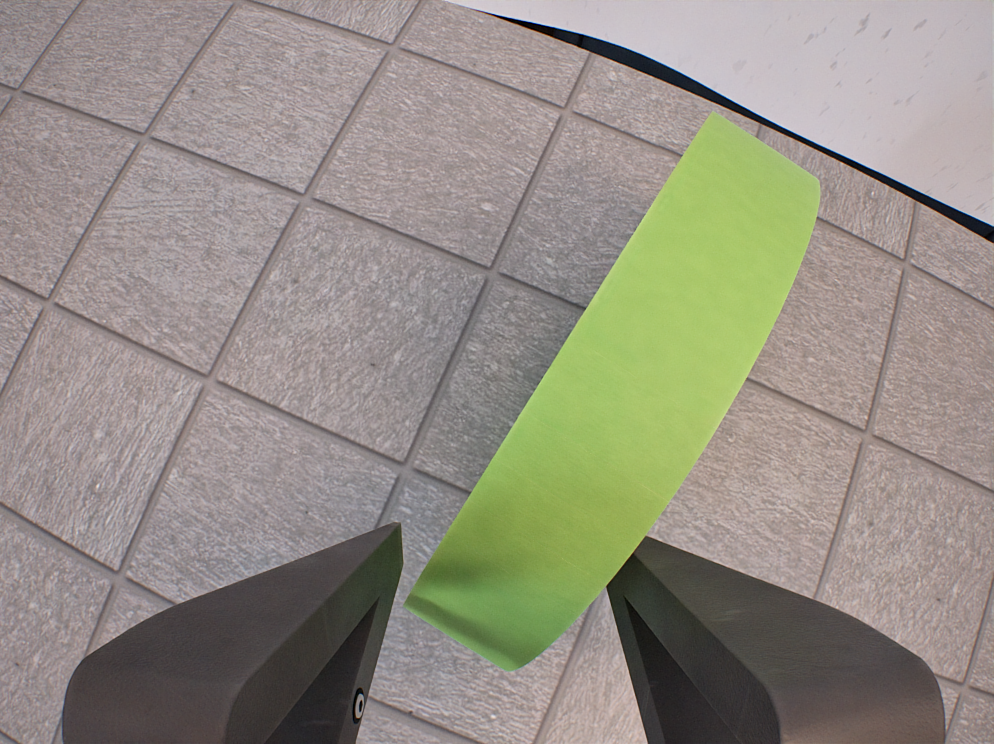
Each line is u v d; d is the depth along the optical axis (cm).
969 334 23.8
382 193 23.6
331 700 10.8
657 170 24.4
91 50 24.4
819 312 23.6
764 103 24.5
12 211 22.8
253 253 22.9
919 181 24.5
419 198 23.6
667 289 10.1
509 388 22.4
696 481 22.0
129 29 24.7
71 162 23.3
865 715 6.5
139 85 24.1
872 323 23.6
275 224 23.2
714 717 10.4
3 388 21.4
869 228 24.5
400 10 25.4
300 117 24.1
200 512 20.9
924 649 21.2
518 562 10.9
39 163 23.2
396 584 13.8
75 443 21.1
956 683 21.0
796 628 8.2
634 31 24.5
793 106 23.9
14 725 18.9
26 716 19.0
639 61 39.5
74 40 24.5
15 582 20.0
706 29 22.8
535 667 20.5
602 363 10.0
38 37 24.5
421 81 24.7
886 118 22.3
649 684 11.0
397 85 24.6
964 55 18.3
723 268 10.3
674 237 10.4
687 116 25.0
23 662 19.4
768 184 11.4
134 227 22.9
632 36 24.8
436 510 21.4
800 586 21.5
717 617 8.8
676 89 25.3
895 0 17.7
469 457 21.8
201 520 20.9
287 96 24.3
